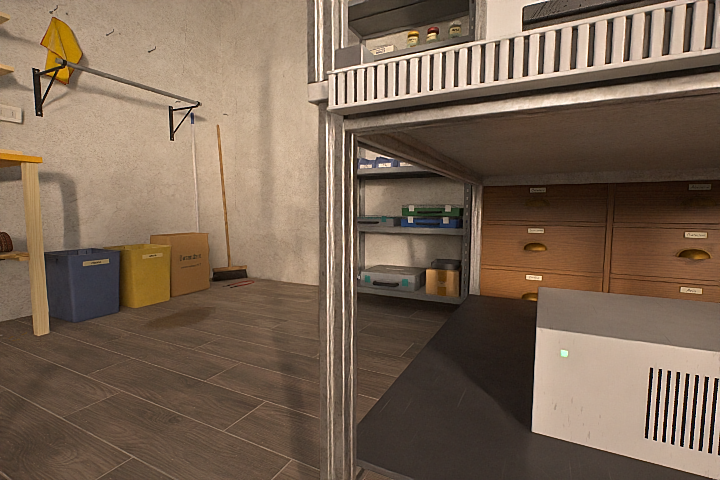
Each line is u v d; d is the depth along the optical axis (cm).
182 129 282.8
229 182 320.1
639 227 143.1
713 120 56.5
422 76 37.0
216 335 171.5
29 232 166.4
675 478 50.0
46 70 193.9
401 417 64.4
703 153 89.6
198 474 81.9
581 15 34.4
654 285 142.1
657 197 139.7
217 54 309.4
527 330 110.8
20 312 199.1
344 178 46.8
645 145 78.6
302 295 251.0
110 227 238.7
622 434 54.4
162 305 224.2
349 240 49.8
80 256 188.7
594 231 150.0
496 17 149.8
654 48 28.4
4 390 119.5
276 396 116.0
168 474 82.0
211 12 302.2
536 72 32.3
